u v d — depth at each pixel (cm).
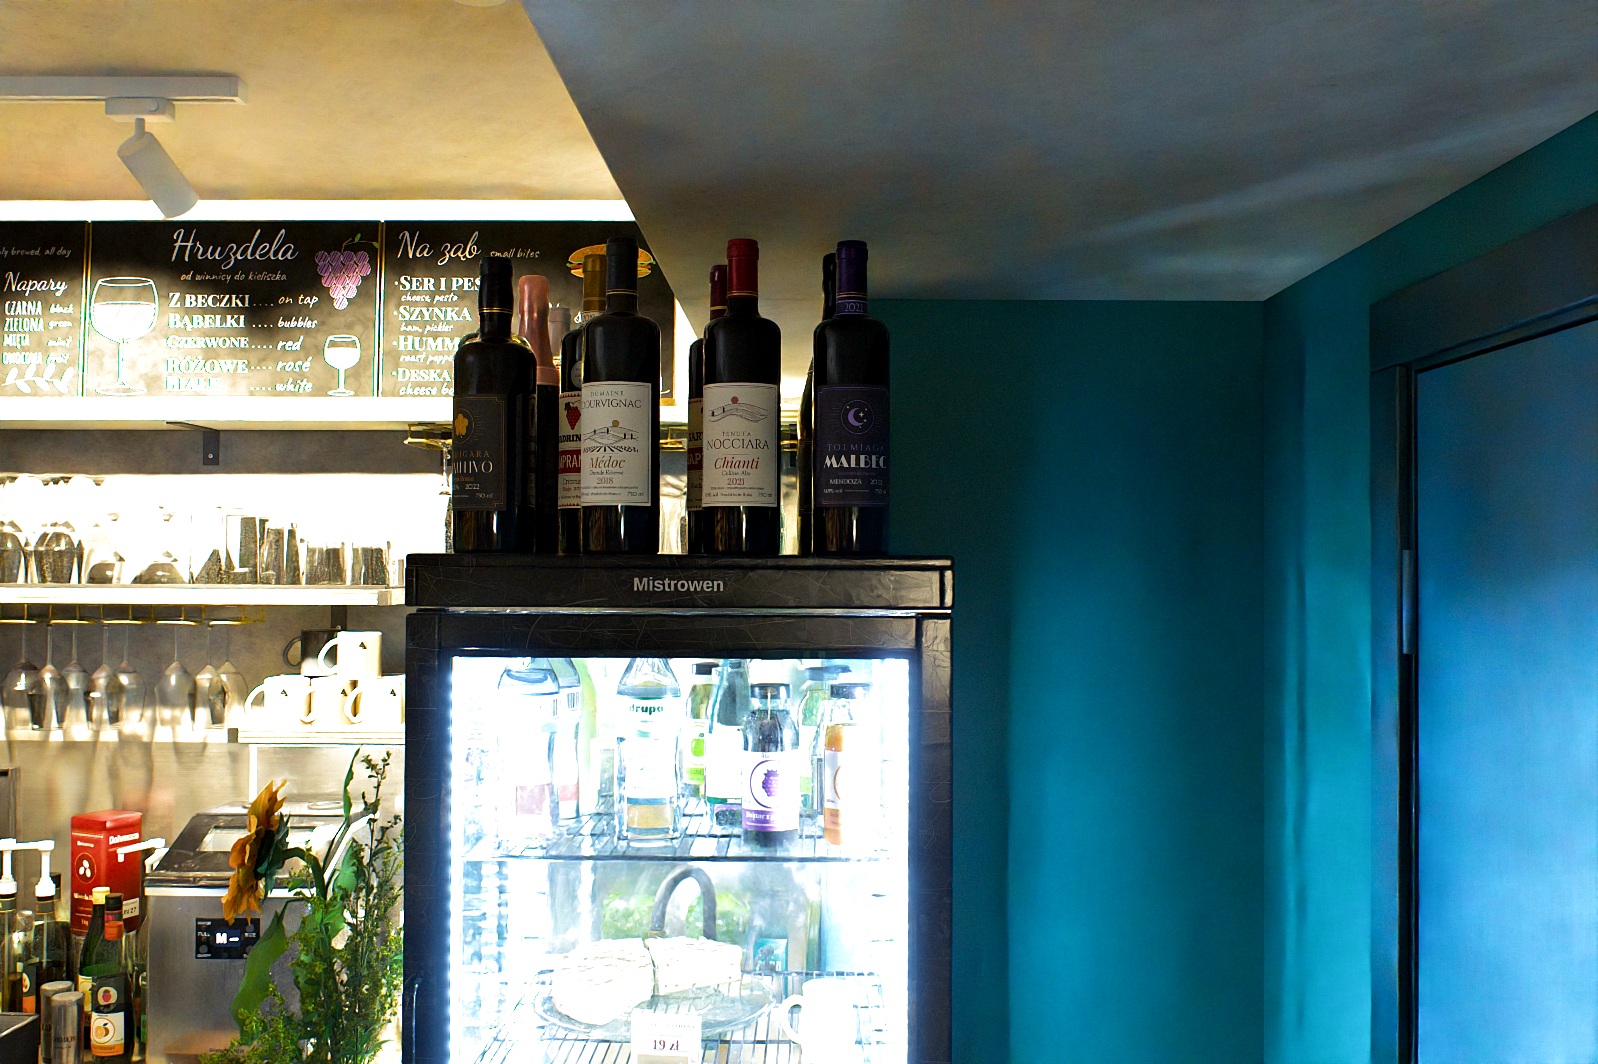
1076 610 183.5
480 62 203.2
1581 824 107.5
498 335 137.1
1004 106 105.2
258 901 131.9
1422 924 135.6
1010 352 184.2
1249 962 182.4
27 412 278.5
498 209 289.7
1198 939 182.5
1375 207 134.6
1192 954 182.5
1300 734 169.4
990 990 182.6
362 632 281.2
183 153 249.5
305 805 286.1
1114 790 183.0
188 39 194.0
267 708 279.4
